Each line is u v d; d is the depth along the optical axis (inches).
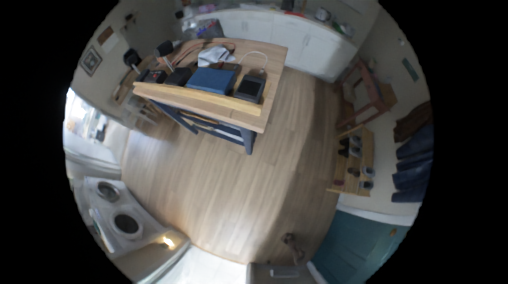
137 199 38.38
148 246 15.00
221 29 45.80
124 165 44.51
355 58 40.51
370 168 22.35
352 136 34.53
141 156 46.69
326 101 54.43
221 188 42.60
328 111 52.41
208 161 46.06
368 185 22.02
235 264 29.90
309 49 42.70
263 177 43.71
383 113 22.11
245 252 32.73
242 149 47.39
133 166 44.65
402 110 11.30
